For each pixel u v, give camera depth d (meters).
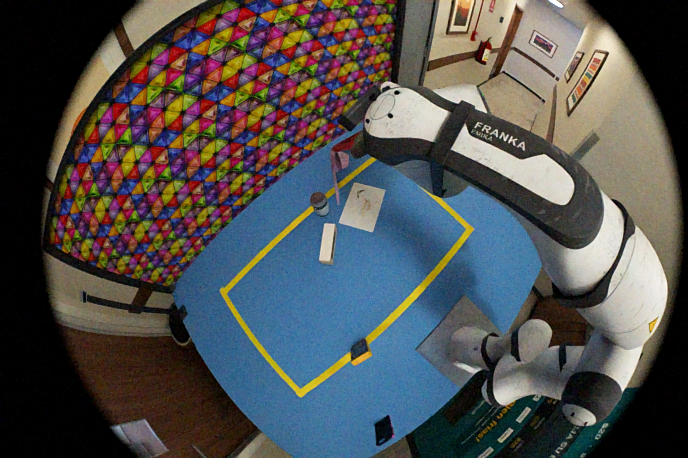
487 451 0.370
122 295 0.508
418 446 0.738
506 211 0.833
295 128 0.747
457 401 0.970
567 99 0.863
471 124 0.123
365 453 0.459
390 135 0.169
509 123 0.107
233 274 0.745
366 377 0.607
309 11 0.343
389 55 0.723
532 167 0.095
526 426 0.349
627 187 0.306
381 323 0.682
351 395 0.579
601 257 0.067
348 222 0.821
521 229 0.799
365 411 0.551
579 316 0.741
